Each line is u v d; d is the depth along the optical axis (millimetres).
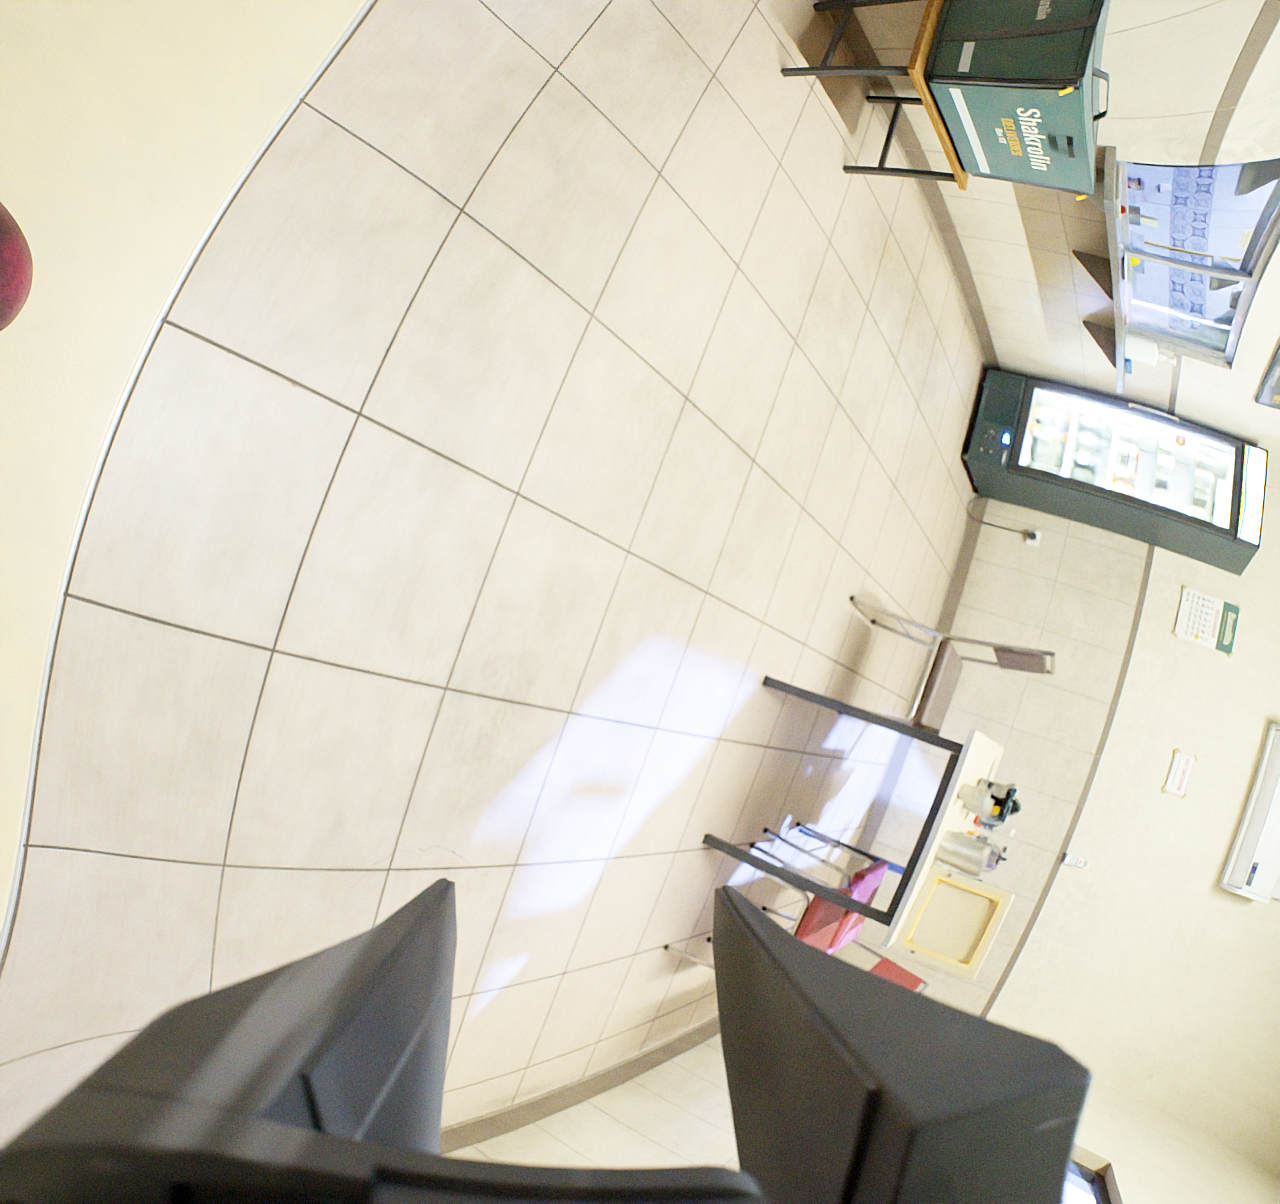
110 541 819
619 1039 2542
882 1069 59
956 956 2091
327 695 1215
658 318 1630
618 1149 1989
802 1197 65
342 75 825
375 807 1362
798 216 1974
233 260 838
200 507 935
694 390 1816
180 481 895
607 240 1428
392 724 1351
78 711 818
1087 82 1314
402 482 1228
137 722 915
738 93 1586
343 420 1097
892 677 3905
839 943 2811
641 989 2549
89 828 851
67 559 227
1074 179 1588
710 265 1721
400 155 986
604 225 1406
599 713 1871
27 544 208
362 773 1318
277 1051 54
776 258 1943
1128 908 3371
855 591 3081
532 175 1217
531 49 1074
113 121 185
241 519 1000
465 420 1297
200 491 928
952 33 1460
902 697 4203
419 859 1492
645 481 1763
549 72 1134
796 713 2919
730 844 2528
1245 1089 2728
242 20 203
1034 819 3830
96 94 180
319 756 1229
